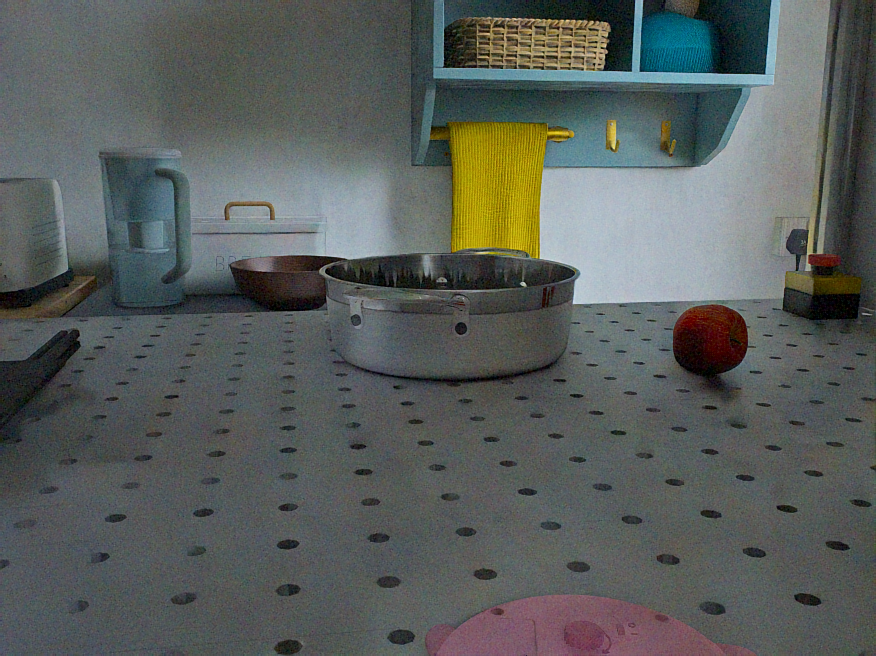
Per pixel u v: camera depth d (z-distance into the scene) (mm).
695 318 822
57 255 1487
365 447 638
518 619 321
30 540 486
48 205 1447
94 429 674
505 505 538
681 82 1527
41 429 673
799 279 1135
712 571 456
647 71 1613
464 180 1668
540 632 312
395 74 1713
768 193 1898
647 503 542
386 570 455
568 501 544
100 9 1600
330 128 1714
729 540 492
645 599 428
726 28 1683
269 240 1502
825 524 513
